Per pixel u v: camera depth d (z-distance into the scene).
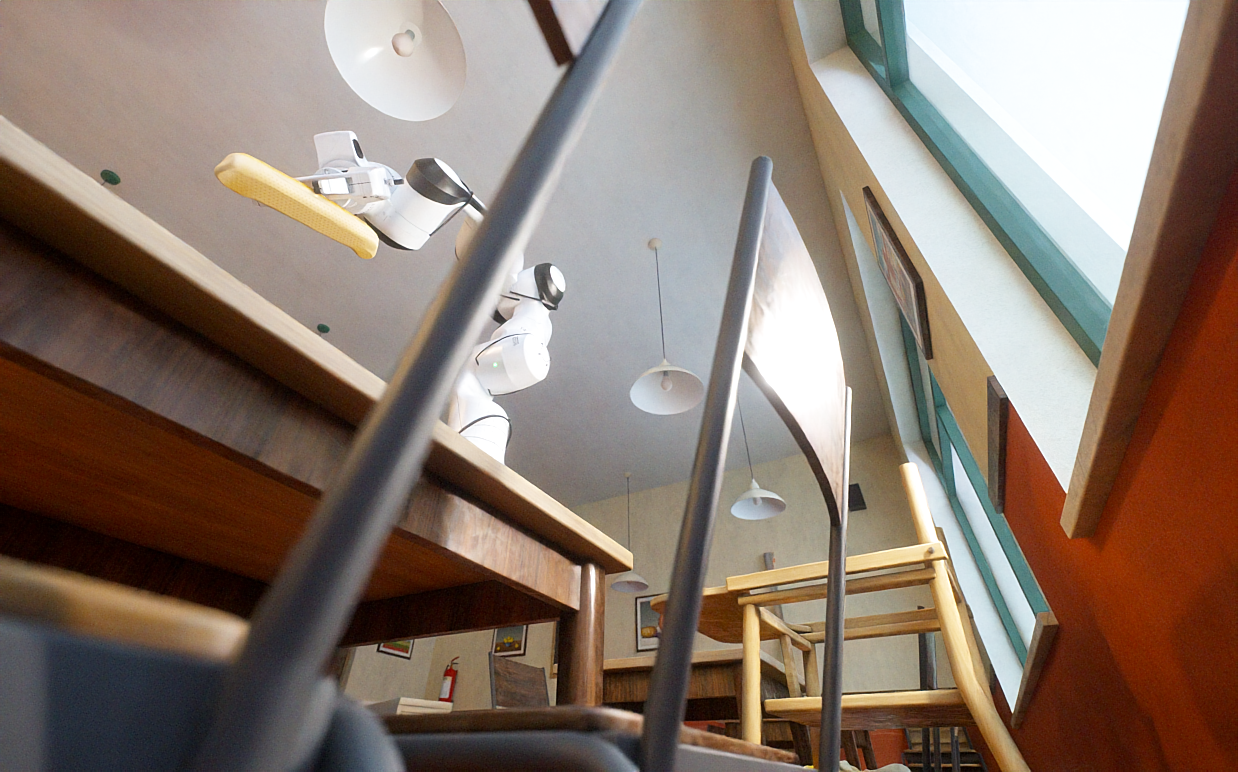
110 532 0.808
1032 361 0.989
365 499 0.123
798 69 2.344
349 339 4.179
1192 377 0.446
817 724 0.984
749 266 0.372
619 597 5.538
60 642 0.091
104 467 0.638
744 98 2.661
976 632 3.434
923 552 0.826
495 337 1.132
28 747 0.084
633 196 3.114
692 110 2.714
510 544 0.707
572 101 0.206
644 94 2.657
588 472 5.833
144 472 0.646
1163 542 0.593
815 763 1.066
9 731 0.083
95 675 0.093
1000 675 3.064
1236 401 0.405
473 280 0.157
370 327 4.063
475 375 0.998
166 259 0.385
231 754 0.097
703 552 0.271
